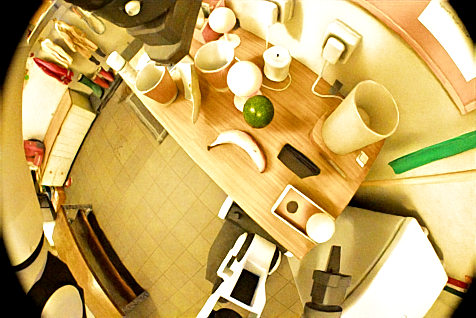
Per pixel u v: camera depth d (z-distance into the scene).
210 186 1.302
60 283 0.056
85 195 1.445
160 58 0.155
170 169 1.355
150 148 1.404
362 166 0.360
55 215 1.484
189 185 1.320
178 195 1.319
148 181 1.365
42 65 0.675
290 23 0.345
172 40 0.141
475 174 0.117
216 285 0.887
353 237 0.626
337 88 0.420
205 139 0.445
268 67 0.400
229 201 1.083
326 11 0.245
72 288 0.066
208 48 0.376
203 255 1.235
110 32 1.226
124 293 1.088
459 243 0.248
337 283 0.241
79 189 1.470
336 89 0.425
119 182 1.401
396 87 0.254
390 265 0.351
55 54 0.747
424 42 0.126
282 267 1.162
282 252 1.023
